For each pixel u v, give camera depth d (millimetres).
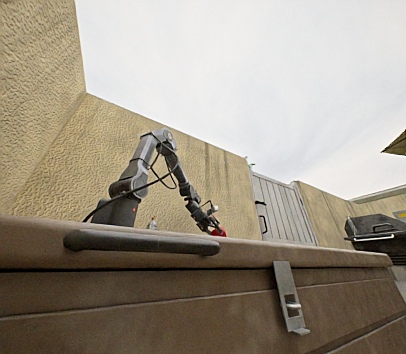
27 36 438
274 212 1381
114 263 150
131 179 365
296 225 1464
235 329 187
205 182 1066
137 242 129
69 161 702
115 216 329
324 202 1931
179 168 660
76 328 126
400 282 1289
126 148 877
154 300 163
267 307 222
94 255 143
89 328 130
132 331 142
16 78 440
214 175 1143
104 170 762
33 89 511
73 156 719
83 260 139
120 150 853
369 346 294
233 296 204
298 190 1774
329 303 292
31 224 132
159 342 148
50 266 130
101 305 142
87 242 114
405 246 1211
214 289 200
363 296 361
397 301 437
